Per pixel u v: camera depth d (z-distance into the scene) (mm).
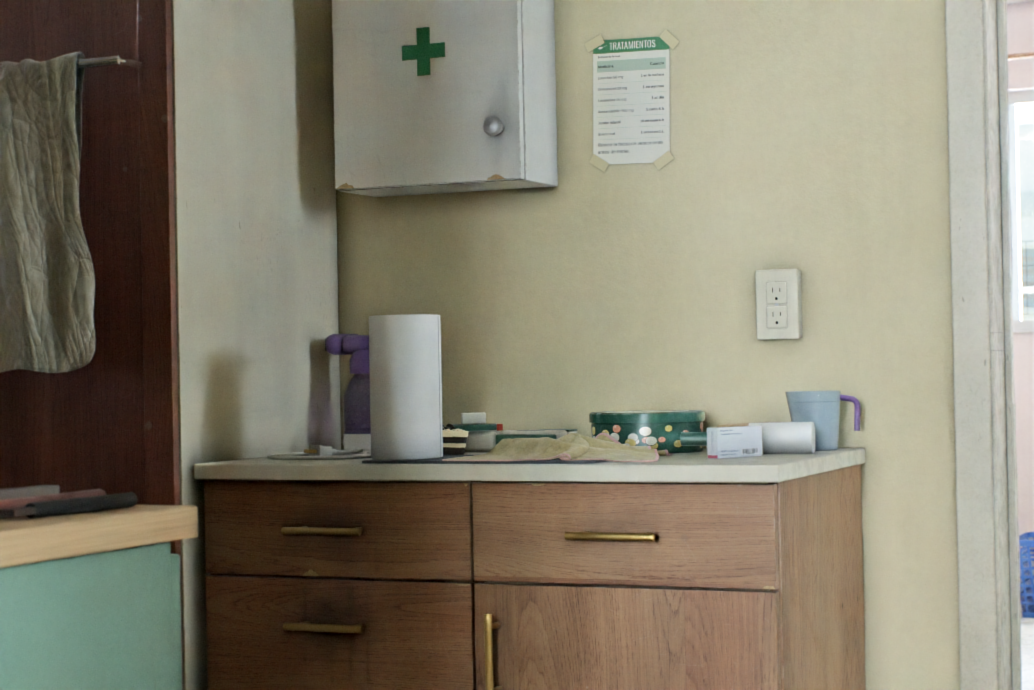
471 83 3331
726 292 3315
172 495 3108
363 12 3415
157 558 1797
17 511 1697
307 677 3060
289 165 3455
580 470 2865
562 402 3434
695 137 3338
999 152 3218
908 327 3191
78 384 3190
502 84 3308
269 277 3384
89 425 3182
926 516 3178
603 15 3406
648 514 2835
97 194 3177
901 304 3196
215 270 3226
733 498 2784
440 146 3354
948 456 3164
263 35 3384
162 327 3116
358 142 3418
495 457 3008
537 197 3455
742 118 3305
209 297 3208
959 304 3146
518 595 2917
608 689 2859
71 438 3196
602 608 2863
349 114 3425
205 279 3198
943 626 3167
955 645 3159
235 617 3113
